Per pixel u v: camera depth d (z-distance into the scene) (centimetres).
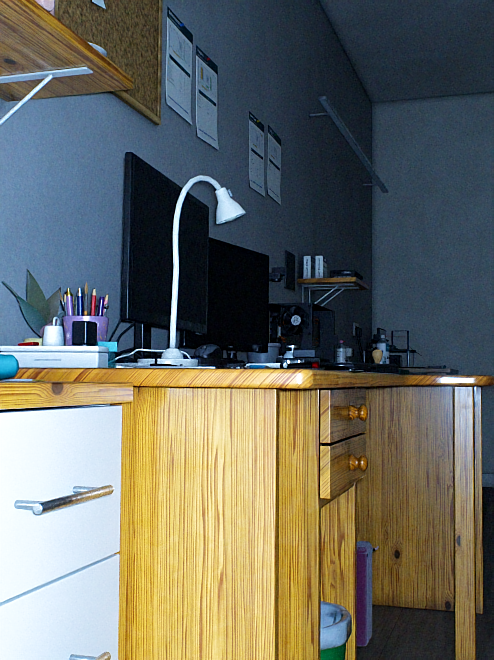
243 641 117.0
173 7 257.8
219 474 119.4
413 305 606.0
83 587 106.5
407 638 239.7
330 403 143.2
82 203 202.0
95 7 207.3
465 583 214.8
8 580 90.8
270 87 361.2
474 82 578.6
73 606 104.1
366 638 183.9
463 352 593.8
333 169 487.6
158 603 121.0
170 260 191.5
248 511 117.8
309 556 142.4
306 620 141.9
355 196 555.5
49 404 96.0
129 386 116.1
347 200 528.3
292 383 115.0
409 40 508.0
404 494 274.5
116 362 170.1
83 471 106.8
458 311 596.5
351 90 545.1
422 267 605.6
